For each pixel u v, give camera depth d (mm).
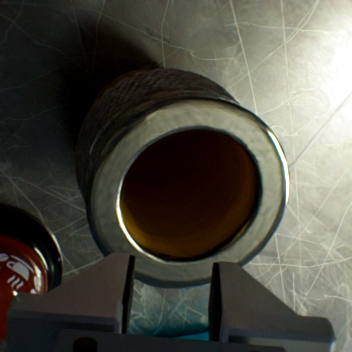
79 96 408
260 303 231
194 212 376
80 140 354
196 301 474
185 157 409
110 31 399
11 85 397
